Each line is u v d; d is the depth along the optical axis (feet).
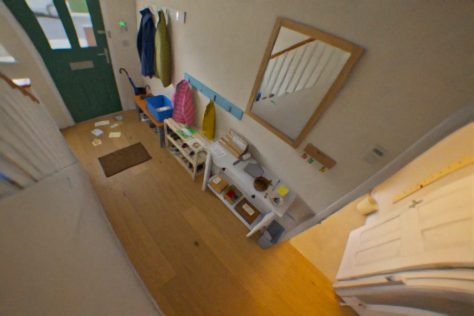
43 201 1.581
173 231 5.225
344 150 3.050
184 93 5.649
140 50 6.284
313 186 3.918
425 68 1.774
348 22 2.143
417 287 2.884
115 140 7.311
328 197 3.736
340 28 2.252
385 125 2.389
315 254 5.734
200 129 6.488
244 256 5.190
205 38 4.274
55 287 1.051
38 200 1.490
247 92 4.123
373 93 2.335
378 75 2.186
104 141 7.099
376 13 1.873
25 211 1.202
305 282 4.949
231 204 5.718
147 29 5.667
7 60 4.428
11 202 1.103
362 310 4.265
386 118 2.341
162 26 4.891
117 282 2.400
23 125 2.138
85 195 3.707
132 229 4.917
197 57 4.830
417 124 2.067
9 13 4.003
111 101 8.135
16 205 1.137
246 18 3.236
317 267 5.389
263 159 4.753
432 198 3.941
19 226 1.055
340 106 2.780
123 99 8.470
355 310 4.485
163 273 4.304
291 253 5.590
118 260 3.300
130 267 3.903
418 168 6.471
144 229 5.022
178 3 4.349
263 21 3.031
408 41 1.780
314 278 5.092
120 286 2.404
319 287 4.899
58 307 1.010
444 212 3.389
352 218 7.382
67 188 2.641
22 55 4.590
